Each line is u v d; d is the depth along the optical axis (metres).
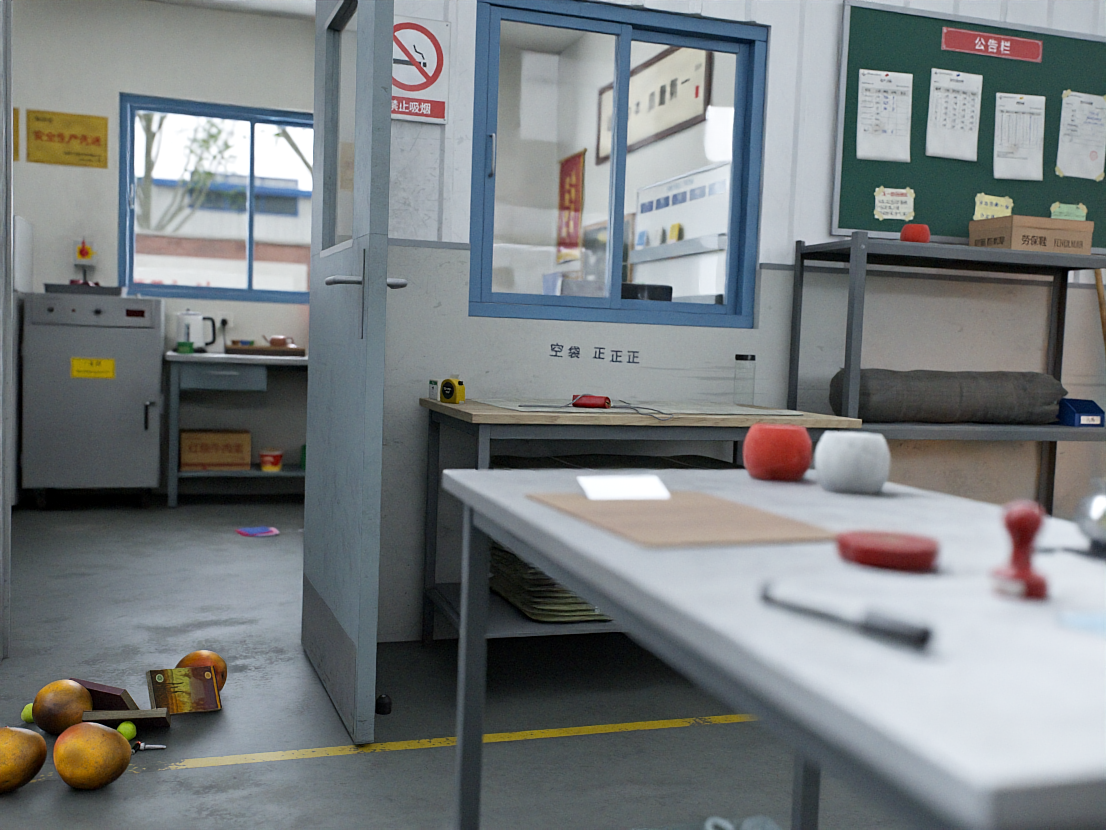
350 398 2.545
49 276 5.854
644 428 2.805
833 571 0.872
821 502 1.276
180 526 5.127
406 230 3.255
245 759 2.359
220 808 2.115
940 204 3.800
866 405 3.428
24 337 5.270
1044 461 4.004
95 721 2.432
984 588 0.830
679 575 0.834
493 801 2.189
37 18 5.753
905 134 3.736
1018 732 0.512
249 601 3.743
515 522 1.122
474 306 3.353
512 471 1.467
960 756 0.478
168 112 6.026
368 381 2.386
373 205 2.363
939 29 3.748
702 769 2.396
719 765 2.423
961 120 3.801
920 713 0.533
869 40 3.666
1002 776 0.457
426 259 3.262
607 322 3.528
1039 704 0.555
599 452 3.479
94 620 3.435
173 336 6.069
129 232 6.005
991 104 3.836
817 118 3.660
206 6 5.975
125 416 5.437
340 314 2.681
